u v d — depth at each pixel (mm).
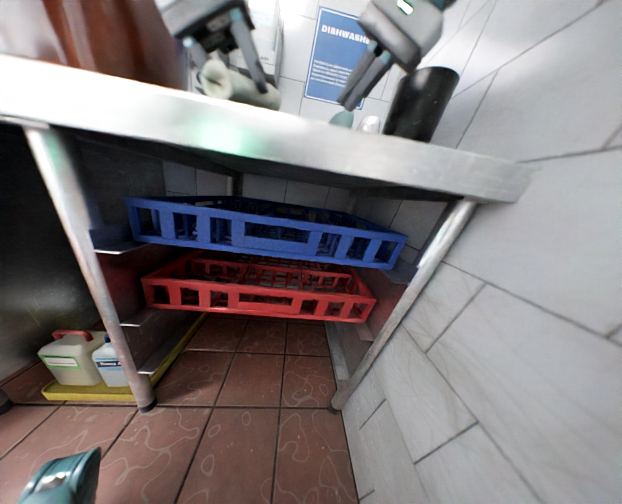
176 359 655
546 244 195
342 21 599
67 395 483
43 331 474
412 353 343
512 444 189
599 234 163
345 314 427
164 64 288
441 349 288
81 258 267
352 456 466
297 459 455
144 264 362
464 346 255
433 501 253
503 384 206
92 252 269
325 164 197
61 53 227
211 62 199
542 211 203
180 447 444
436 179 210
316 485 419
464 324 261
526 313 199
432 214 365
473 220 279
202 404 536
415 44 215
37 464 388
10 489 354
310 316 422
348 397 515
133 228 307
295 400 585
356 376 464
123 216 629
